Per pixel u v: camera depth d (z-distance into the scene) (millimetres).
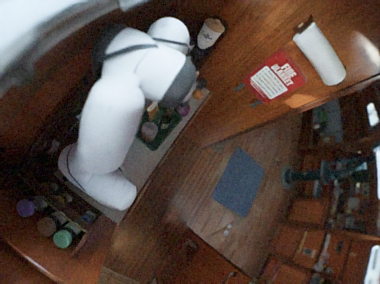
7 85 79
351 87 410
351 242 1182
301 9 318
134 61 200
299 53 467
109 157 241
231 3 431
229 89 874
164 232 1534
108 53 181
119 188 344
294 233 1920
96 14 129
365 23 213
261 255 2023
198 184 1797
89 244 322
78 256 243
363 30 233
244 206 2015
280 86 615
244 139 2209
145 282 1312
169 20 232
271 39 488
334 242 1460
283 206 2377
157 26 233
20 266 117
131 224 1411
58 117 372
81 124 203
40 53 97
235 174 2034
